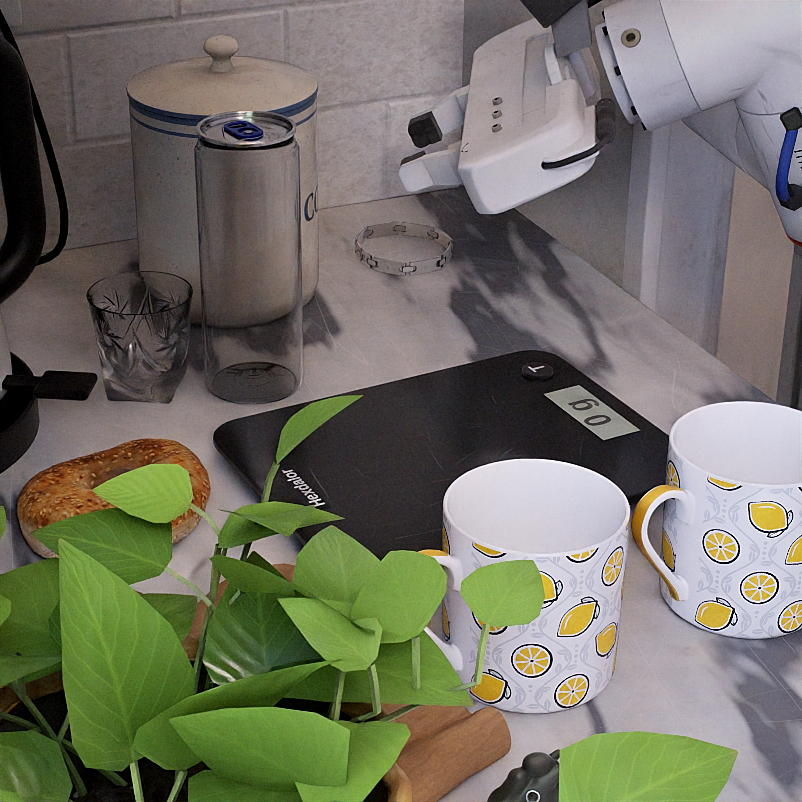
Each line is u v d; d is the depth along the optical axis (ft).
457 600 2.581
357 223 4.237
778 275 8.449
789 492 2.646
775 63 3.475
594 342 3.691
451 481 3.078
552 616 2.521
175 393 3.479
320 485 3.063
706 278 4.860
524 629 2.532
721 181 4.736
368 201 4.356
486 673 2.591
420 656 1.815
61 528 1.997
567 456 3.157
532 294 3.895
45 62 3.878
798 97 3.513
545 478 2.712
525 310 3.823
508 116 3.535
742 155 3.812
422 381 3.403
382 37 4.183
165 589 2.889
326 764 1.639
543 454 3.163
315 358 3.616
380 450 3.170
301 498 3.025
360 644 1.713
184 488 2.006
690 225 4.765
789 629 2.776
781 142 3.590
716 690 2.668
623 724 2.596
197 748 1.627
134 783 1.648
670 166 4.653
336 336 3.705
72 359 3.603
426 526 2.951
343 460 3.138
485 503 2.712
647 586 2.908
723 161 4.711
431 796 2.365
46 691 1.960
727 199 4.790
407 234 4.173
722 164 4.714
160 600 1.988
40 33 3.846
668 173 4.660
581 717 2.609
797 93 3.508
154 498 1.996
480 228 4.217
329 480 3.078
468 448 3.179
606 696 2.653
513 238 4.166
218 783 1.652
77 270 3.986
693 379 3.550
